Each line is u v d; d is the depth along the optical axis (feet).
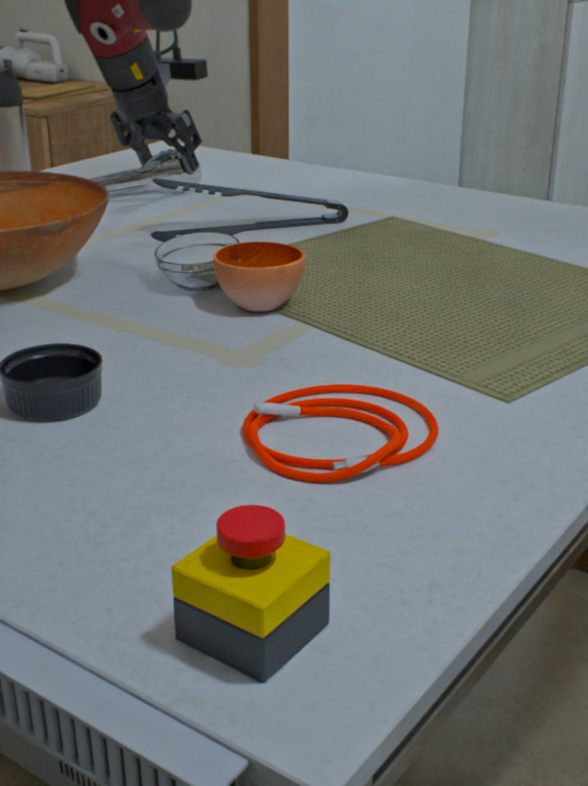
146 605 2.106
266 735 1.772
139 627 2.041
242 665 1.904
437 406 2.957
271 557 1.943
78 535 2.344
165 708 1.837
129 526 2.378
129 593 2.143
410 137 9.633
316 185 5.367
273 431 2.815
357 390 3.025
